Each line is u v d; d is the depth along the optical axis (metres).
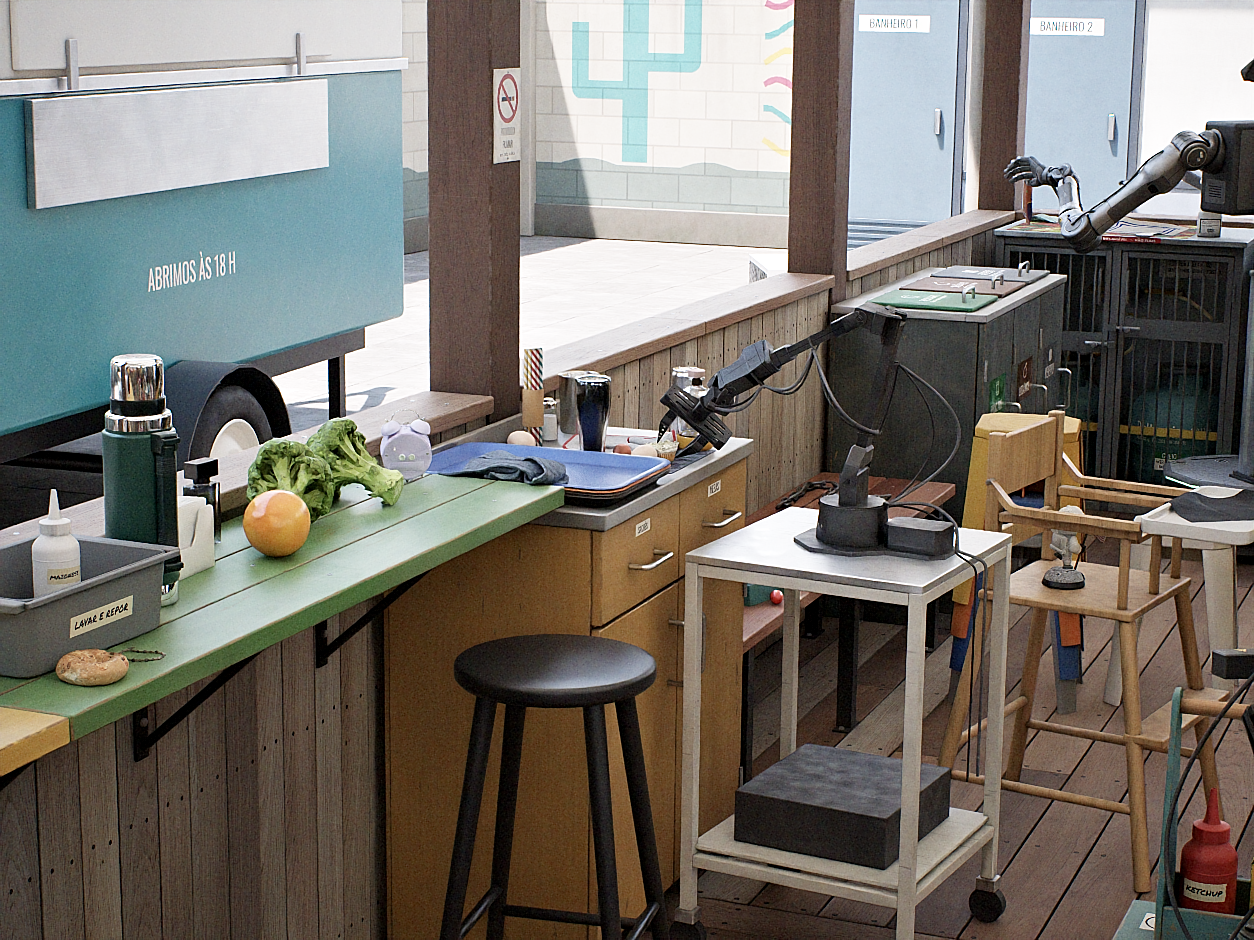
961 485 6.639
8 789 3.324
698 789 4.398
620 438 4.756
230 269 7.601
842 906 4.697
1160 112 13.064
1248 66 7.556
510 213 4.676
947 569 4.201
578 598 4.130
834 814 4.321
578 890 4.240
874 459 6.723
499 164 4.609
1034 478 5.059
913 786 4.158
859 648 6.544
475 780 3.706
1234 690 6.191
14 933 3.367
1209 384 8.110
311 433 4.250
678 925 4.447
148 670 2.945
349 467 3.881
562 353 5.216
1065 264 8.686
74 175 6.644
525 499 3.956
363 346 8.936
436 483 4.075
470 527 3.746
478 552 4.189
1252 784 5.454
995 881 4.598
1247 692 6.175
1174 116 13.040
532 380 4.615
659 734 4.451
